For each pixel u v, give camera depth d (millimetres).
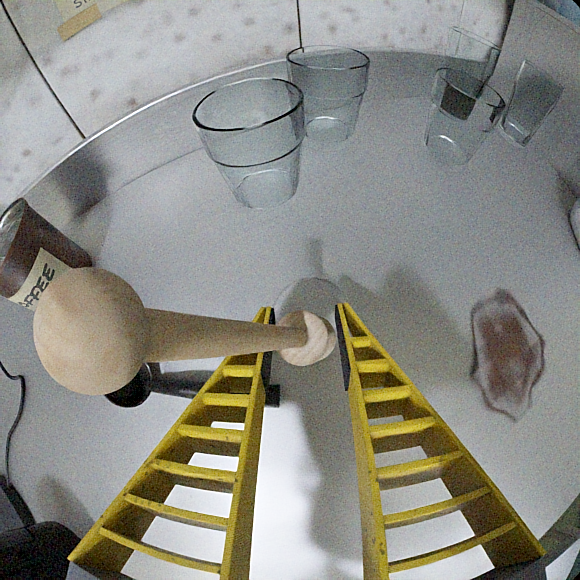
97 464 154
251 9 142
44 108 130
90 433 164
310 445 156
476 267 188
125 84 165
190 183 244
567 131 168
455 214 208
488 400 151
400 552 114
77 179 214
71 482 145
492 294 179
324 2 148
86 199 244
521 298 174
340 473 147
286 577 114
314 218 215
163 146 241
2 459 143
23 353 195
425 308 181
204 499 145
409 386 64
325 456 153
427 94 282
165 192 244
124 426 167
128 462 155
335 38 194
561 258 181
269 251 208
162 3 105
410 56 216
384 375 76
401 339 176
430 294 185
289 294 194
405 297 186
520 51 154
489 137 250
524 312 169
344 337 86
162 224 229
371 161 235
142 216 236
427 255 196
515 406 144
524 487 113
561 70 110
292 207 221
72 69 117
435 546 111
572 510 425
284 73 214
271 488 147
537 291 174
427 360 168
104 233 235
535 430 131
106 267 219
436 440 53
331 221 213
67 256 181
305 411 165
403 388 64
